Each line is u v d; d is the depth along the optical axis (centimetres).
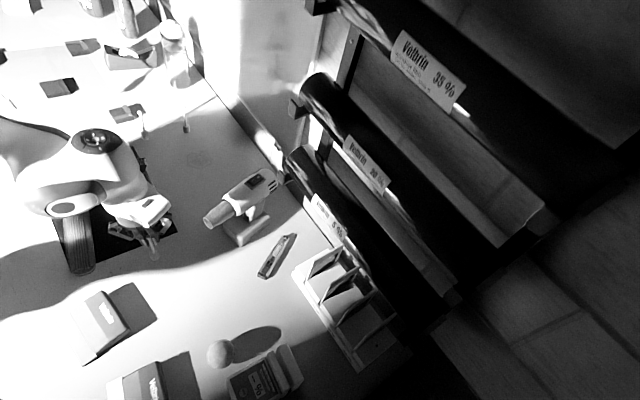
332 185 88.6
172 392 88.0
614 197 51.9
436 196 65.1
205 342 94.9
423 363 103.7
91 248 100.2
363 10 56.4
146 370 86.5
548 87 52.7
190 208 114.8
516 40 53.6
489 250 60.9
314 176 89.8
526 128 45.1
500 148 47.5
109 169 70.3
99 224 106.3
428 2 61.7
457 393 96.7
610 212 53.0
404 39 52.8
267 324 100.4
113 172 71.1
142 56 141.9
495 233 68.5
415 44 51.9
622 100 47.3
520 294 69.6
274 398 87.0
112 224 88.9
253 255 110.5
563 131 44.1
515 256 64.6
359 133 70.9
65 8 152.1
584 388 67.4
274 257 111.4
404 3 53.6
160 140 126.7
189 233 110.2
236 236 107.9
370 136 70.3
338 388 95.6
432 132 70.7
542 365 72.3
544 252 62.6
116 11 144.0
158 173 119.4
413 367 108.6
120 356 89.9
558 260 61.3
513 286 70.1
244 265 108.2
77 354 87.9
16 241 99.7
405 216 66.8
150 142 125.4
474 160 65.9
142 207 79.1
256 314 101.2
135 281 99.7
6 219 102.3
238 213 97.0
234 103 136.0
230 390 86.1
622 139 48.8
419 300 77.1
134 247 104.6
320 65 89.2
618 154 43.3
